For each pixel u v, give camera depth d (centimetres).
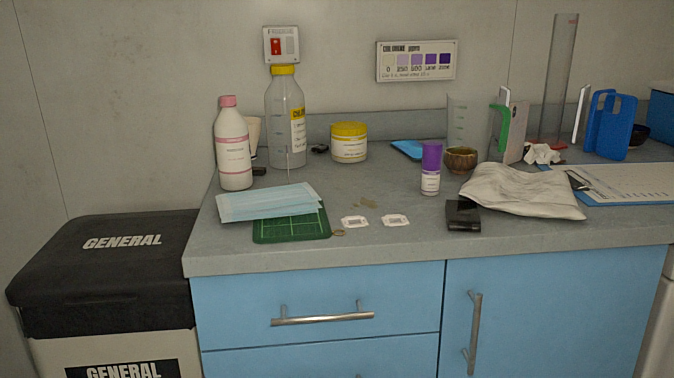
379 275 80.6
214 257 74.0
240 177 97.7
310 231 80.5
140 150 127.0
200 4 115.2
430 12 121.2
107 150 126.1
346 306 82.3
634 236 80.5
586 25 126.4
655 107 124.7
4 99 118.8
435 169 91.9
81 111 121.7
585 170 104.8
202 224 84.4
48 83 118.4
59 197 129.6
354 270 79.8
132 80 120.1
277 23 118.5
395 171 107.9
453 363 89.6
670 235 81.1
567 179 95.9
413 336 86.2
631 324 90.4
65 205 130.6
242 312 80.7
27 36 114.0
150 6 114.2
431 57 123.1
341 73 124.7
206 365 84.0
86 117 122.4
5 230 131.5
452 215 81.5
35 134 122.7
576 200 90.9
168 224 117.9
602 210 86.5
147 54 118.2
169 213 124.9
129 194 131.2
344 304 82.1
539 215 82.7
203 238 79.5
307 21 119.1
